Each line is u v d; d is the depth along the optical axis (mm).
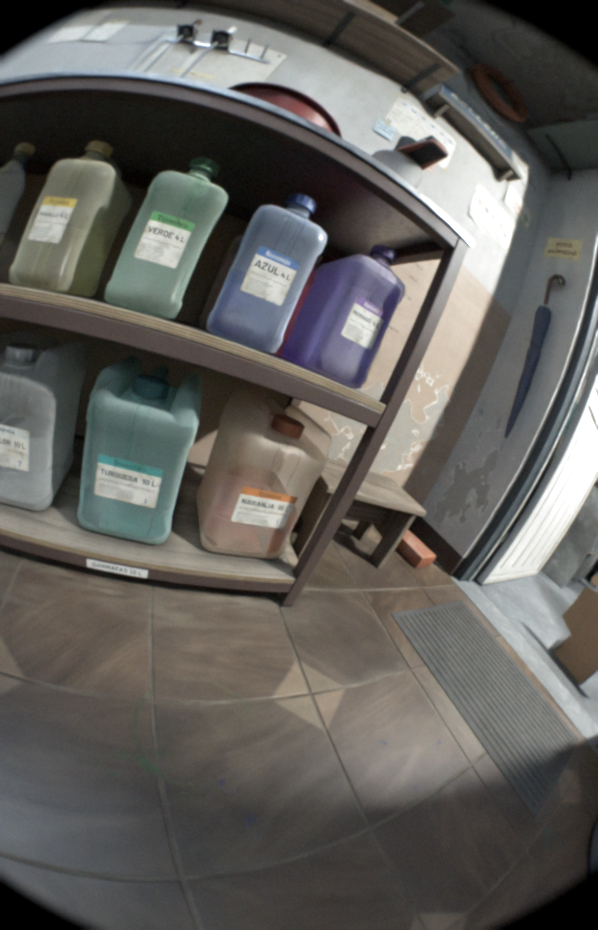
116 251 572
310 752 353
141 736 285
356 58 343
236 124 234
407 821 238
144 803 192
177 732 316
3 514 396
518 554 1170
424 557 1066
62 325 291
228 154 351
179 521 648
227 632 539
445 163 633
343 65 365
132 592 522
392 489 970
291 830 215
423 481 1285
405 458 1186
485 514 1043
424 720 459
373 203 403
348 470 559
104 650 383
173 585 590
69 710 262
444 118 519
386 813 255
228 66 315
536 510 995
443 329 964
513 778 299
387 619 750
